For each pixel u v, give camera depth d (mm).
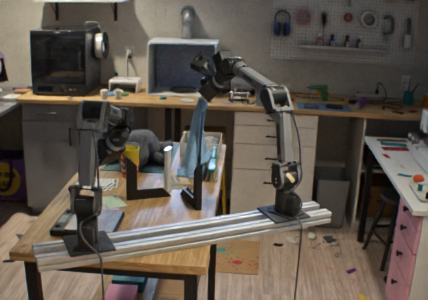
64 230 1825
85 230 1634
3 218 4061
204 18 4173
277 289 3285
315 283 3359
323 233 4032
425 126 3161
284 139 1903
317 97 4103
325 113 3724
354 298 3199
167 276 1762
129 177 2130
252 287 3301
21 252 1717
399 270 2835
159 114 4423
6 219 4048
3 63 4190
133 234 1788
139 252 1727
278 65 4253
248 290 3267
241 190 3959
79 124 1642
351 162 4174
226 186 4578
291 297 3203
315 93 4266
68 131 3893
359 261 3635
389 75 4225
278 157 1930
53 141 3922
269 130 3814
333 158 4456
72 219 1895
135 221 1979
